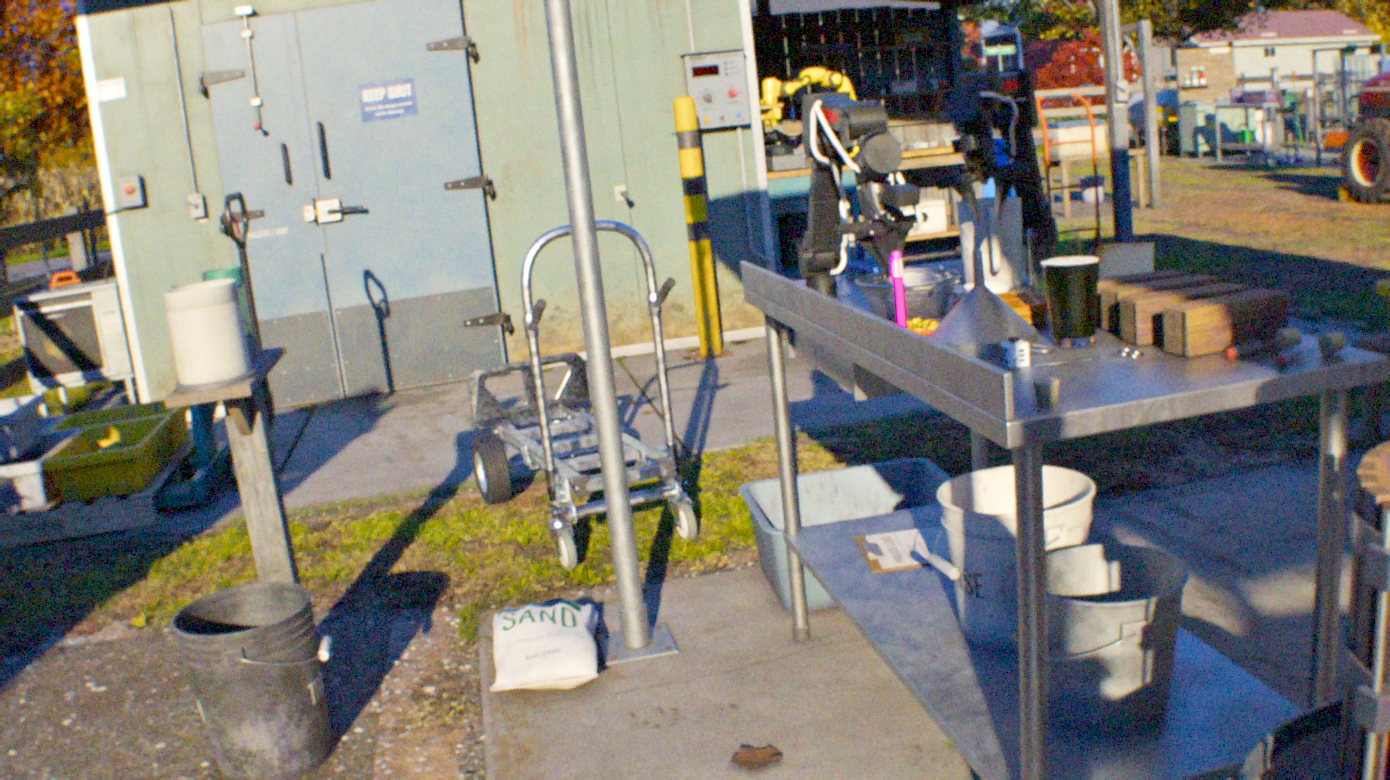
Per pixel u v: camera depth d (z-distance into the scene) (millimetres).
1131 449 4113
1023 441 1472
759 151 6773
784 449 2853
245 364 2734
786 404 2834
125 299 6250
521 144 6514
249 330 6341
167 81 6070
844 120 1950
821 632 2995
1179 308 1682
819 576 2631
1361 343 3518
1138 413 1498
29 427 4610
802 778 2332
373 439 5541
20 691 3049
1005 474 2333
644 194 6699
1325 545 1651
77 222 8049
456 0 6208
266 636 2417
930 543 2724
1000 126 2386
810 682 2736
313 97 6165
